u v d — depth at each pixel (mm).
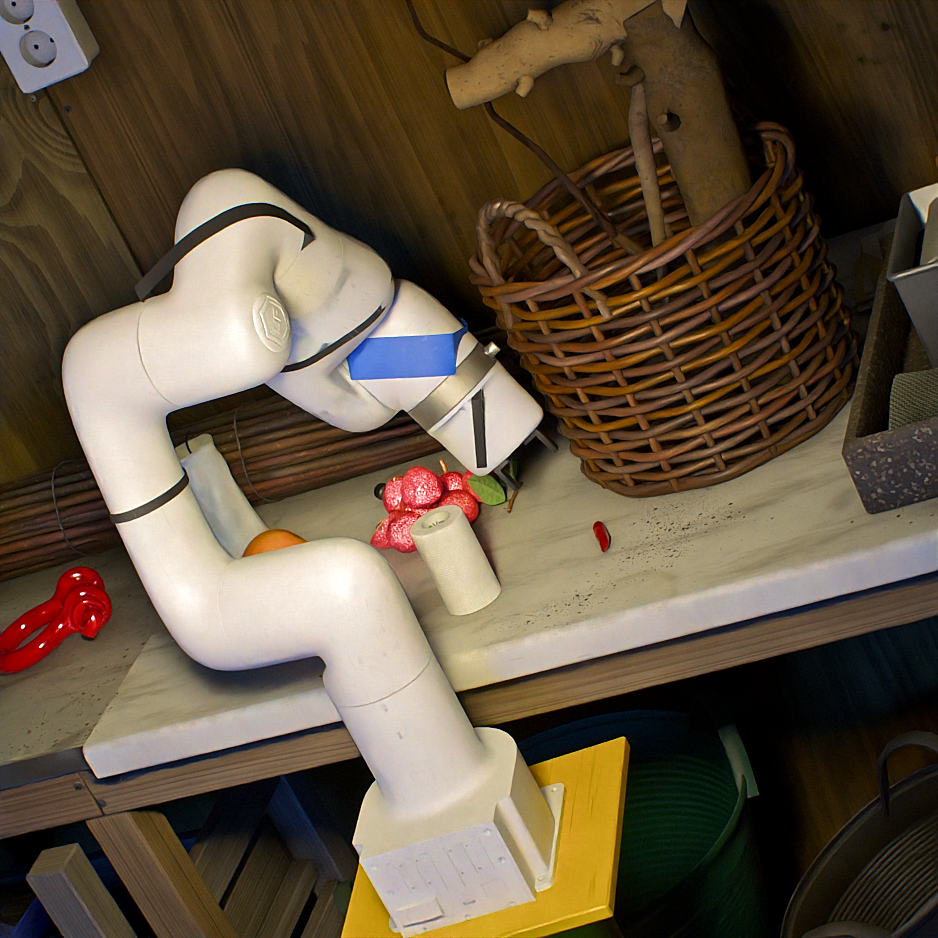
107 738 1974
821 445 1881
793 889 2645
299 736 1945
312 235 1707
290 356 1780
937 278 1781
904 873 2351
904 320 1949
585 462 1990
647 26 1834
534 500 2021
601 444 1922
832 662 2483
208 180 1688
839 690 2498
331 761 1950
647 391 1869
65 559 2341
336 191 2344
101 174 2395
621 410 1882
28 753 2029
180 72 2318
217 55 2299
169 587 1729
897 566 1707
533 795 1776
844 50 2150
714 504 1873
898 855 2349
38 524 2309
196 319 1636
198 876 2104
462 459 1889
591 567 1870
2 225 2453
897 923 2347
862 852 2347
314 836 2536
